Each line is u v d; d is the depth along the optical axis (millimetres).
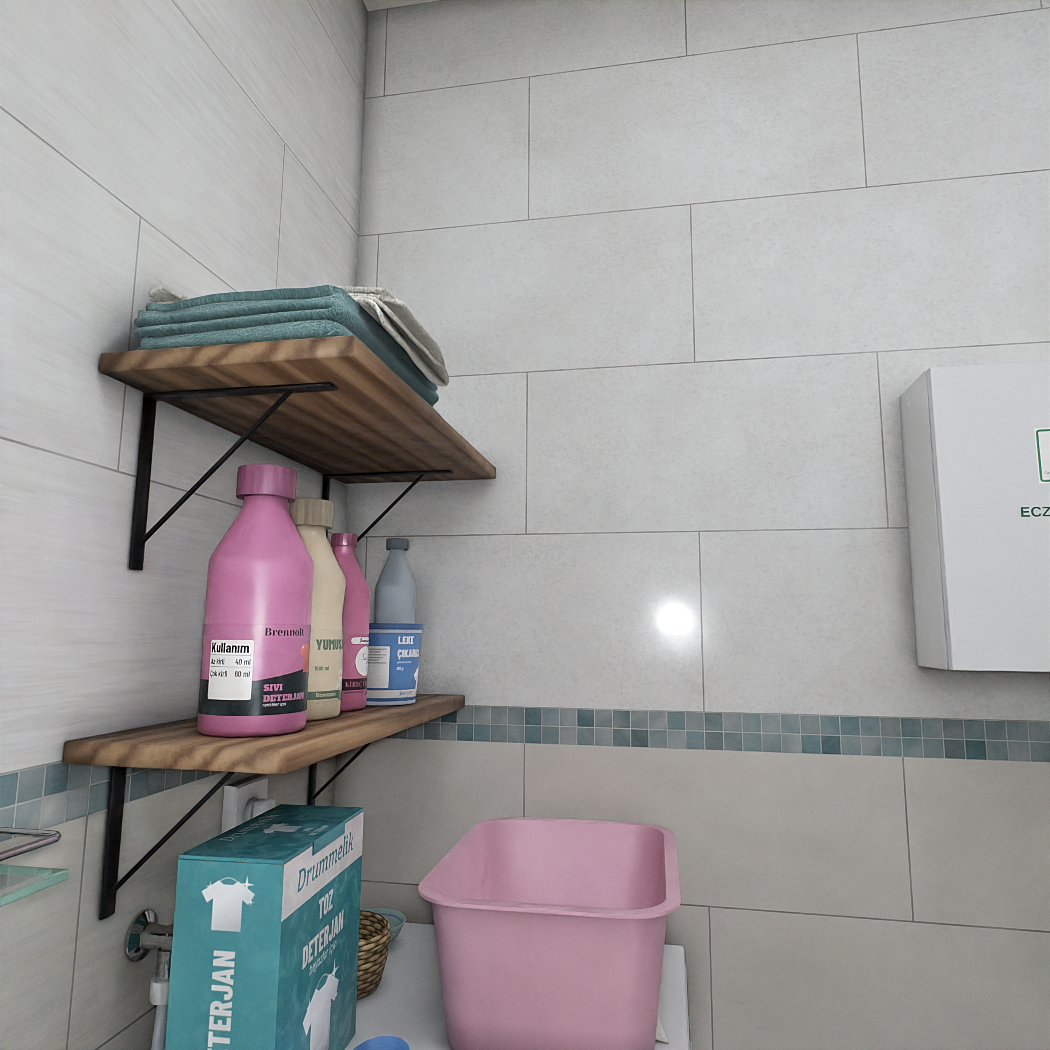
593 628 1285
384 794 1311
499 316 1401
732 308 1320
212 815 975
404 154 1490
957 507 1065
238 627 779
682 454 1299
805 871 1169
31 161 716
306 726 861
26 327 706
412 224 1464
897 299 1268
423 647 1336
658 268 1356
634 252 1369
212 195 1003
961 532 1059
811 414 1268
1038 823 1119
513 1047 830
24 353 703
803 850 1174
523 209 1423
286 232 1198
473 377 1393
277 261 1169
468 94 1482
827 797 1178
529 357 1378
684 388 1315
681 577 1269
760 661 1226
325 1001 814
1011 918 1108
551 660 1290
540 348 1376
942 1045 1101
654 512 1294
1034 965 1094
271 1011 703
